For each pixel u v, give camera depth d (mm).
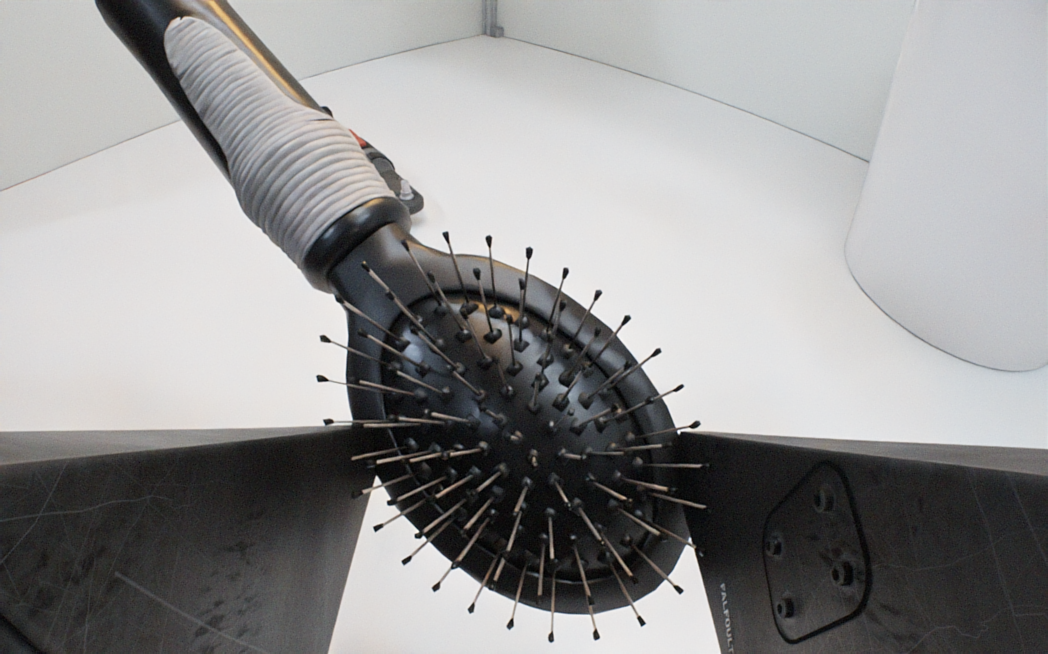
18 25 485
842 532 51
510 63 830
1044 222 278
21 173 560
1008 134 270
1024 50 246
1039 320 319
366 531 270
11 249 455
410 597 246
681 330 384
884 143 376
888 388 347
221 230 469
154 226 477
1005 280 313
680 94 753
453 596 248
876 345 379
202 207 500
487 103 692
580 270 431
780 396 341
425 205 498
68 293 403
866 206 412
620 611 243
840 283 433
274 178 114
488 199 507
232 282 414
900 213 365
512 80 765
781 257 456
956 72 285
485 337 110
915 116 329
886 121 373
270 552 62
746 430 321
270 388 337
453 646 230
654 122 664
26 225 488
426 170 549
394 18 832
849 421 326
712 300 409
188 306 392
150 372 342
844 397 341
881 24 533
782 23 617
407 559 93
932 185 329
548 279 422
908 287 376
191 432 63
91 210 505
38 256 445
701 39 709
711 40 700
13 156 545
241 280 416
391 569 256
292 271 424
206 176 549
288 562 67
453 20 913
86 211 504
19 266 433
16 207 519
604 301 405
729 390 345
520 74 788
